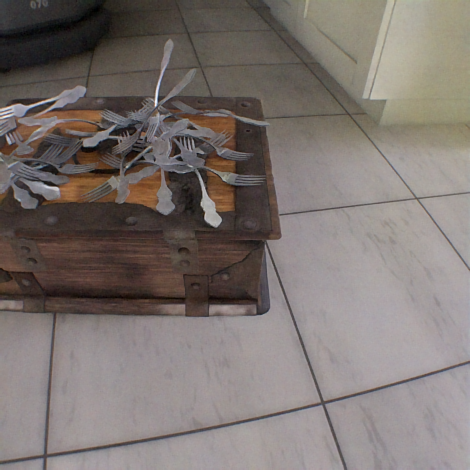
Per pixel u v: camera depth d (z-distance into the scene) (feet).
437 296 1.936
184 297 1.816
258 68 3.795
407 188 2.550
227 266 1.646
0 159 1.536
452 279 2.018
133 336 1.716
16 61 3.405
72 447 1.371
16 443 1.362
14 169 1.459
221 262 1.625
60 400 1.492
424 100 2.983
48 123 1.561
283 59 4.004
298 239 2.174
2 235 1.332
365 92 2.827
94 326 1.739
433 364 1.669
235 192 1.526
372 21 2.526
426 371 1.645
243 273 1.676
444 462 1.376
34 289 1.739
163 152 1.307
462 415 1.505
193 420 1.474
